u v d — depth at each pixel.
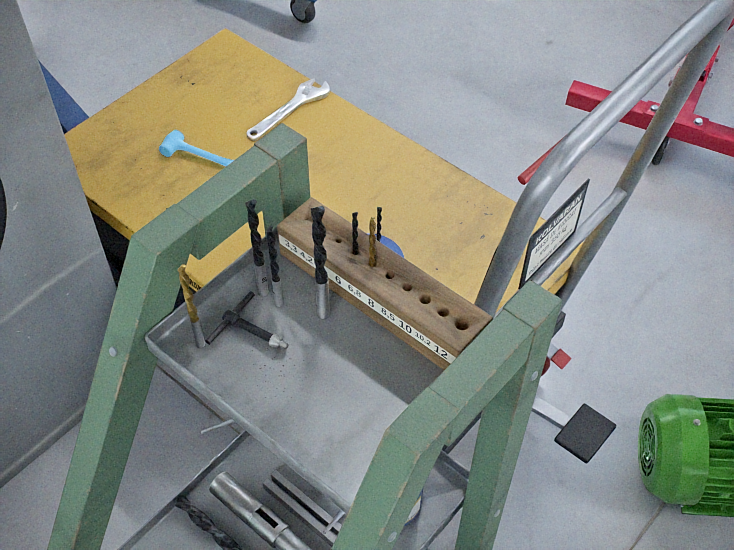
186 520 1.092
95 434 0.917
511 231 0.996
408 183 1.743
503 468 0.985
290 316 0.901
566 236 1.346
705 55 1.188
